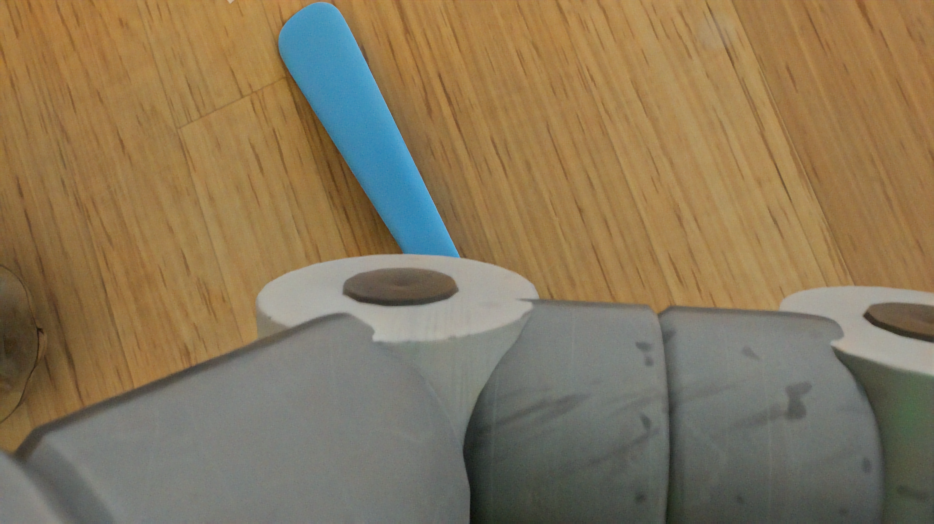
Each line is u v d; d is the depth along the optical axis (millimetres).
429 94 206
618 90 192
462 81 204
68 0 240
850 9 179
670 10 190
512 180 199
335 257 211
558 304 55
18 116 243
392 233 198
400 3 210
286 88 218
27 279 239
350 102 204
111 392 229
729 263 183
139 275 228
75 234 235
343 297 55
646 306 55
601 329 52
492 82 201
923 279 172
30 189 241
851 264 176
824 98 179
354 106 203
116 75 234
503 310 53
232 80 223
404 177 197
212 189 223
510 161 199
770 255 181
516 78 200
